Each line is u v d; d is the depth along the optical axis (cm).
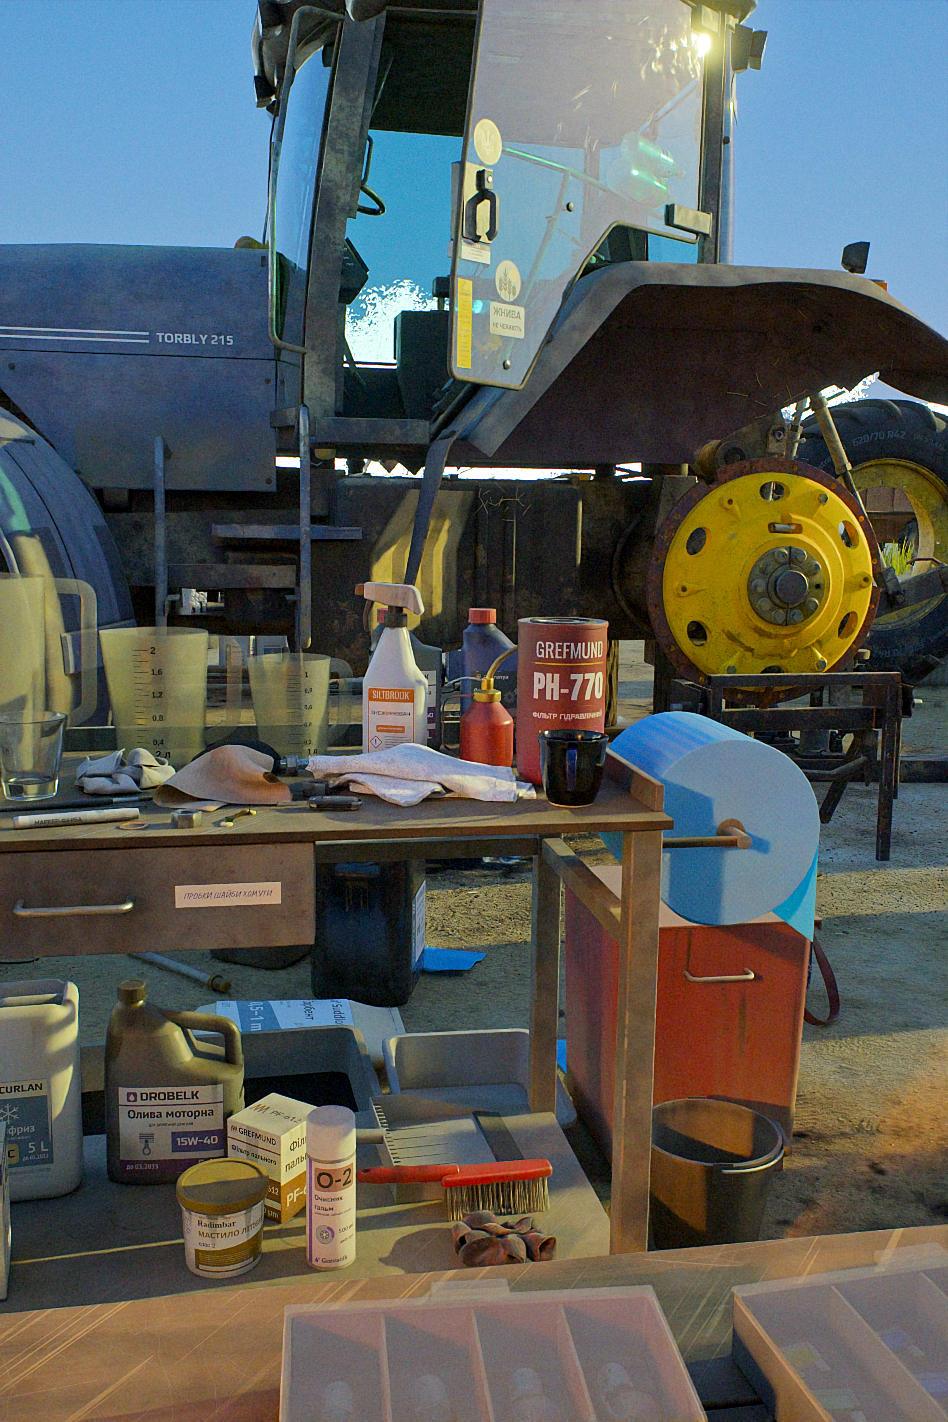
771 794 176.8
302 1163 183.1
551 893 209.4
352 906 302.1
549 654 169.9
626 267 420.5
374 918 301.8
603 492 532.1
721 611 438.7
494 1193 184.1
